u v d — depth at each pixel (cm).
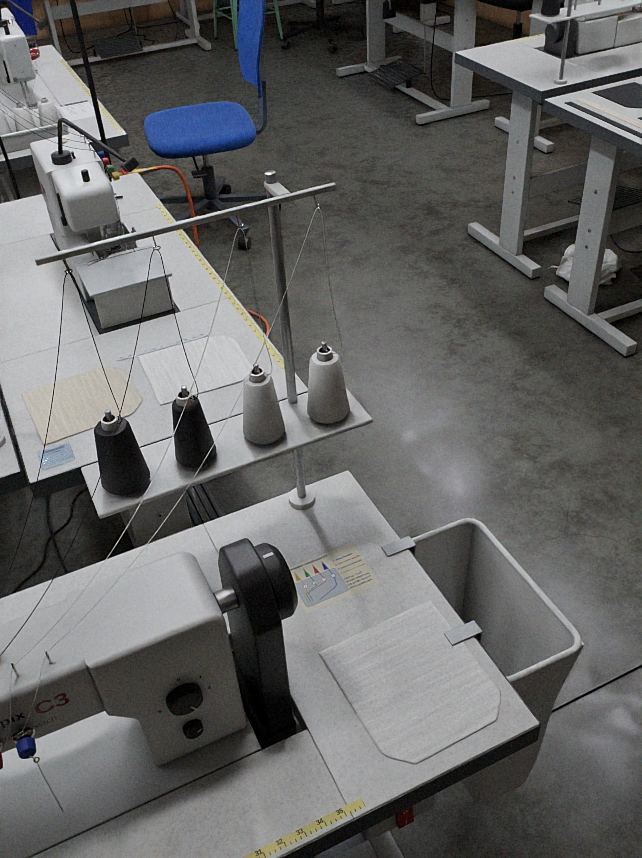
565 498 239.2
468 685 108.9
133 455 106.7
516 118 308.9
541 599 128.3
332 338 308.0
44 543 236.5
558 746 182.0
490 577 142.0
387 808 98.5
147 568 96.5
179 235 211.8
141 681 91.4
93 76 564.8
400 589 121.7
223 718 102.3
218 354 169.8
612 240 347.4
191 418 107.8
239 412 155.4
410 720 105.5
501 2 486.7
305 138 459.4
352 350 301.4
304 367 294.9
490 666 111.1
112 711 92.2
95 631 90.0
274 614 95.2
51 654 88.1
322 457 258.1
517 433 261.9
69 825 97.7
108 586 94.7
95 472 113.7
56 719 89.7
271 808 98.0
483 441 259.8
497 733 103.7
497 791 144.5
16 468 146.7
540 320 309.8
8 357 173.5
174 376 164.8
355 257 353.8
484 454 255.2
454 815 171.8
